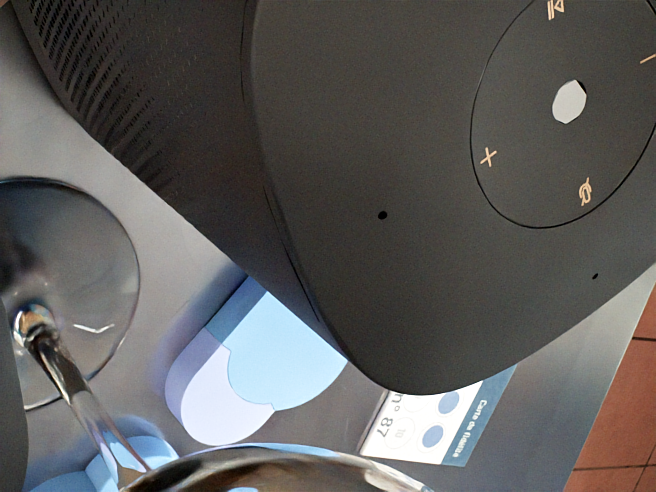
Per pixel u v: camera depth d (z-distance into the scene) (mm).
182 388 300
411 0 131
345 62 131
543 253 161
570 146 157
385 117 136
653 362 2038
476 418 390
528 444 419
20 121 253
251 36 127
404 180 141
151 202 282
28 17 223
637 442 2128
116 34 170
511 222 155
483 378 175
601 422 2023
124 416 306
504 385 391
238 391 309
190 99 150
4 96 249
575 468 2040
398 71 134
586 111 156
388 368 160
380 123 136
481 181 148
